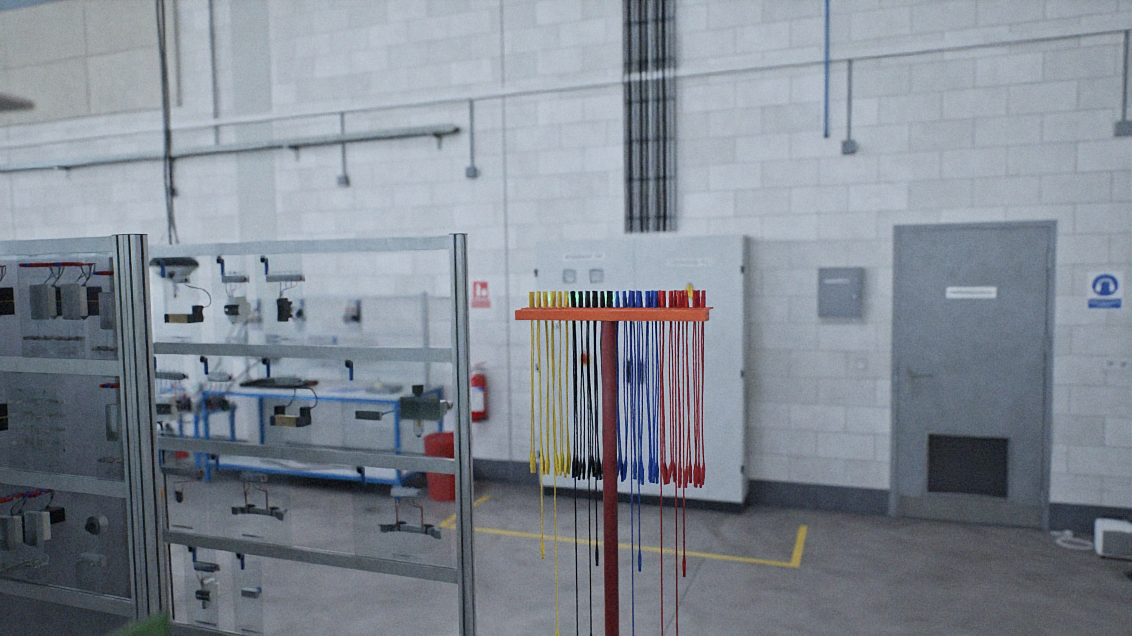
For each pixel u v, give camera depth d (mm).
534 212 6431
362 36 6892
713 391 5686
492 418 6697
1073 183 5086
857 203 5555
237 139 7451
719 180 5884
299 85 7163
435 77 6667
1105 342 5083
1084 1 4997
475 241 6639
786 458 5850
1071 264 5120
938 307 5411
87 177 8179
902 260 5471
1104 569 4587
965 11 5236
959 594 4266
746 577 4548
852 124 5531
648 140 6029
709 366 5684
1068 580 4434
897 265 5483
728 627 3912
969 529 5324
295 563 4879
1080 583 4389
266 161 7349
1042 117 5122
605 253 5904
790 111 5672
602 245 5908
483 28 6479
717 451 5706
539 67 6329
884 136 5463
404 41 6748
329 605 4247
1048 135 5117
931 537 5177
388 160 6885
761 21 5700
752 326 5872
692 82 5905
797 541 5137
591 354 5999
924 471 5514
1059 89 5078
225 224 7576
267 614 4145
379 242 2298
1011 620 3943
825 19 5493
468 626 2269
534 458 2112
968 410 5389
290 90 7201
